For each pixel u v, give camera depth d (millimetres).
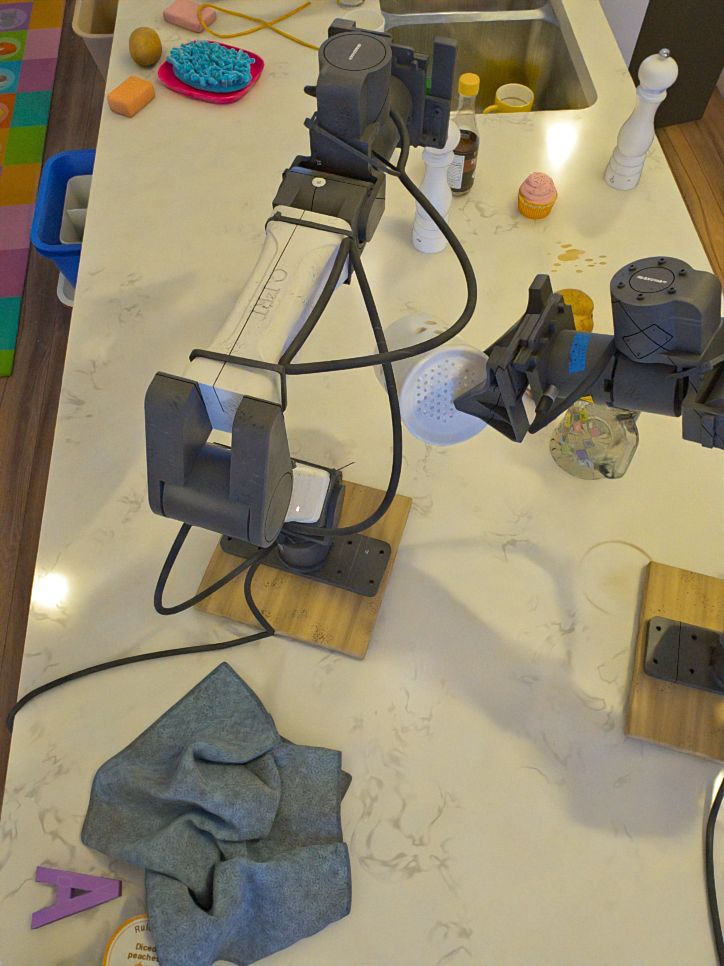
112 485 978
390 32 1561
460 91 1099
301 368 507
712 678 829
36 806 790
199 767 765
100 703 842
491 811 788
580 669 861
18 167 2650
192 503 539
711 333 533
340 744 821
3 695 1757
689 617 874
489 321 1113
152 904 694
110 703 842
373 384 1057
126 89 1338
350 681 854
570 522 952
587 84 1425
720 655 813
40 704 842
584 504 965
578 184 1259
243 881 720
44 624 887
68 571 920
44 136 2732
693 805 790
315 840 771
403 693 848
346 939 731
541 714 836
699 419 544
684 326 521
